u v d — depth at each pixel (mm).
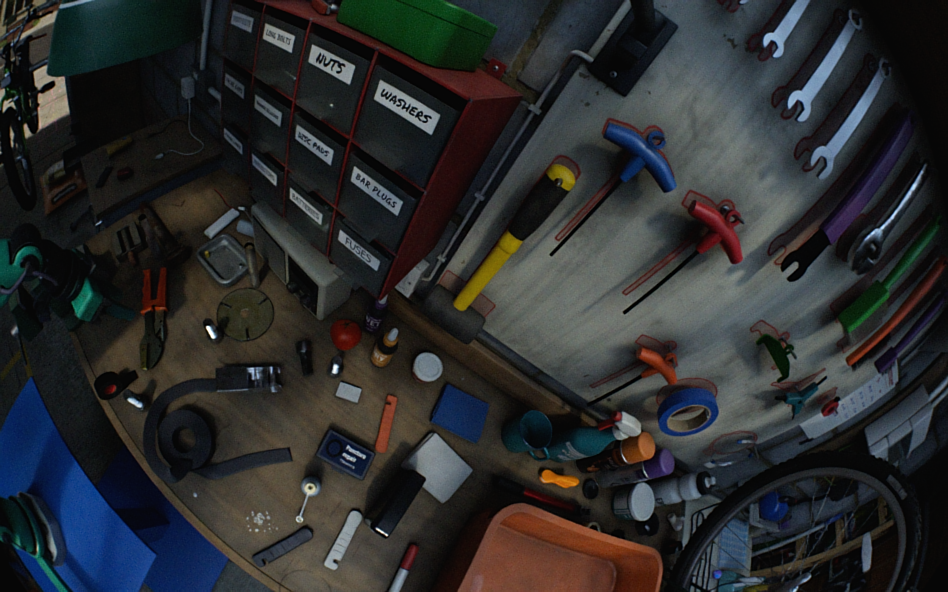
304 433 412
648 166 255
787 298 267
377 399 519
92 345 245
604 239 353
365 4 208
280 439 384
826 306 235
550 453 571
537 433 587
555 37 280
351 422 467
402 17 205
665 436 503
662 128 257
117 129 821
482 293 488
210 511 241
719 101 214
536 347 505
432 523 402
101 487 323
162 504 491
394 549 344
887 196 127
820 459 260
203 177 601
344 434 446
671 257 325
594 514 522
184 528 488
